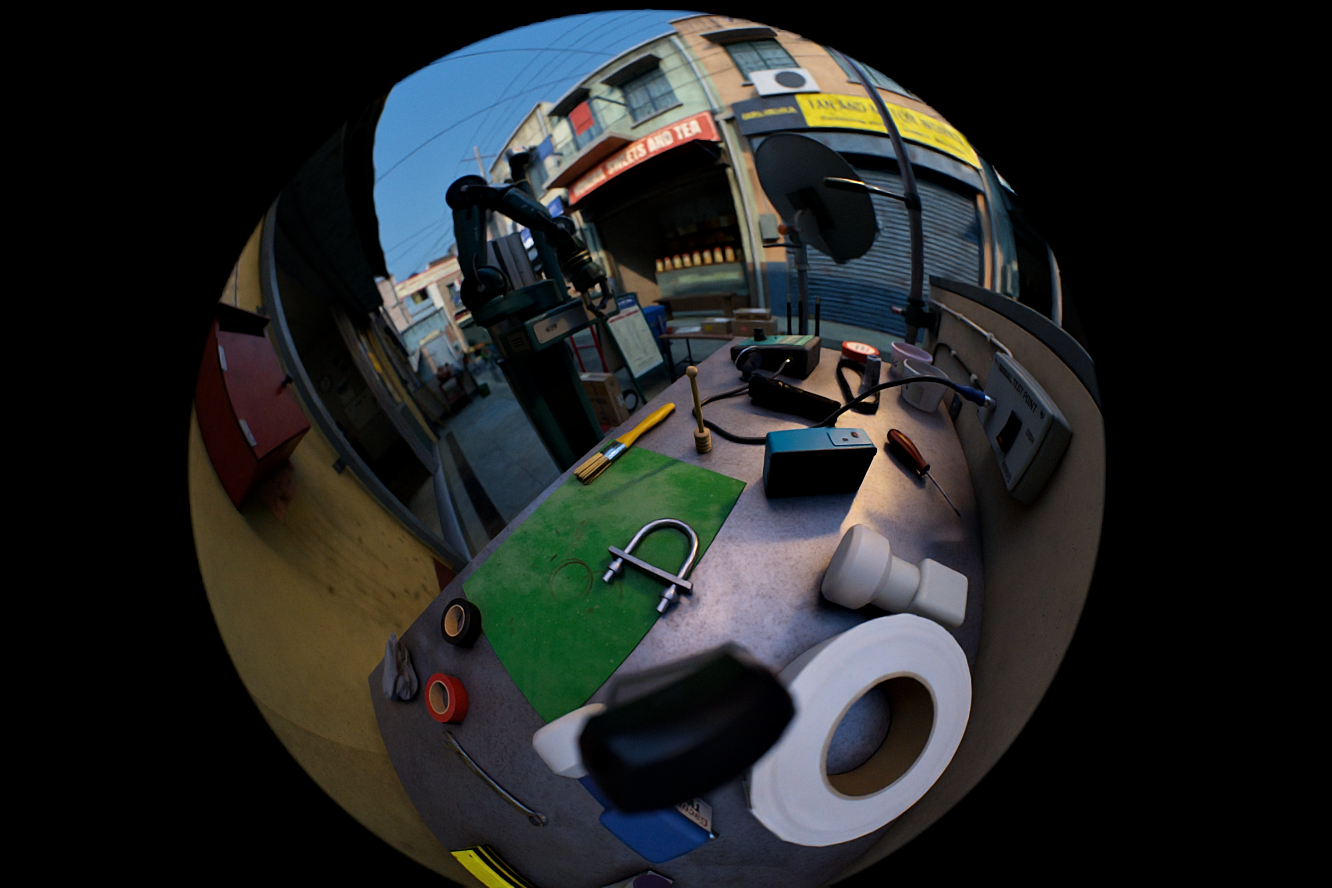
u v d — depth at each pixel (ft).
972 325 0.362
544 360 2.249
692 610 0.581
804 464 0.638
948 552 0.375
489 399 12.495
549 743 0.245
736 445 0.990
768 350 1.317
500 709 0.417
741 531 0.713
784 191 1.699
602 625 0.594
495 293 1.160
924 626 0.218
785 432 0.687
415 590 1.520
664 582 0.640
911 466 0.640
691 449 1.040
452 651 0.562
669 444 1.099
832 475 0.642
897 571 0.334
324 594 0.477
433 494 6.530
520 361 2.061
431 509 5.909
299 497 0.568
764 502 0.763
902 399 0.911
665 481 0.935
